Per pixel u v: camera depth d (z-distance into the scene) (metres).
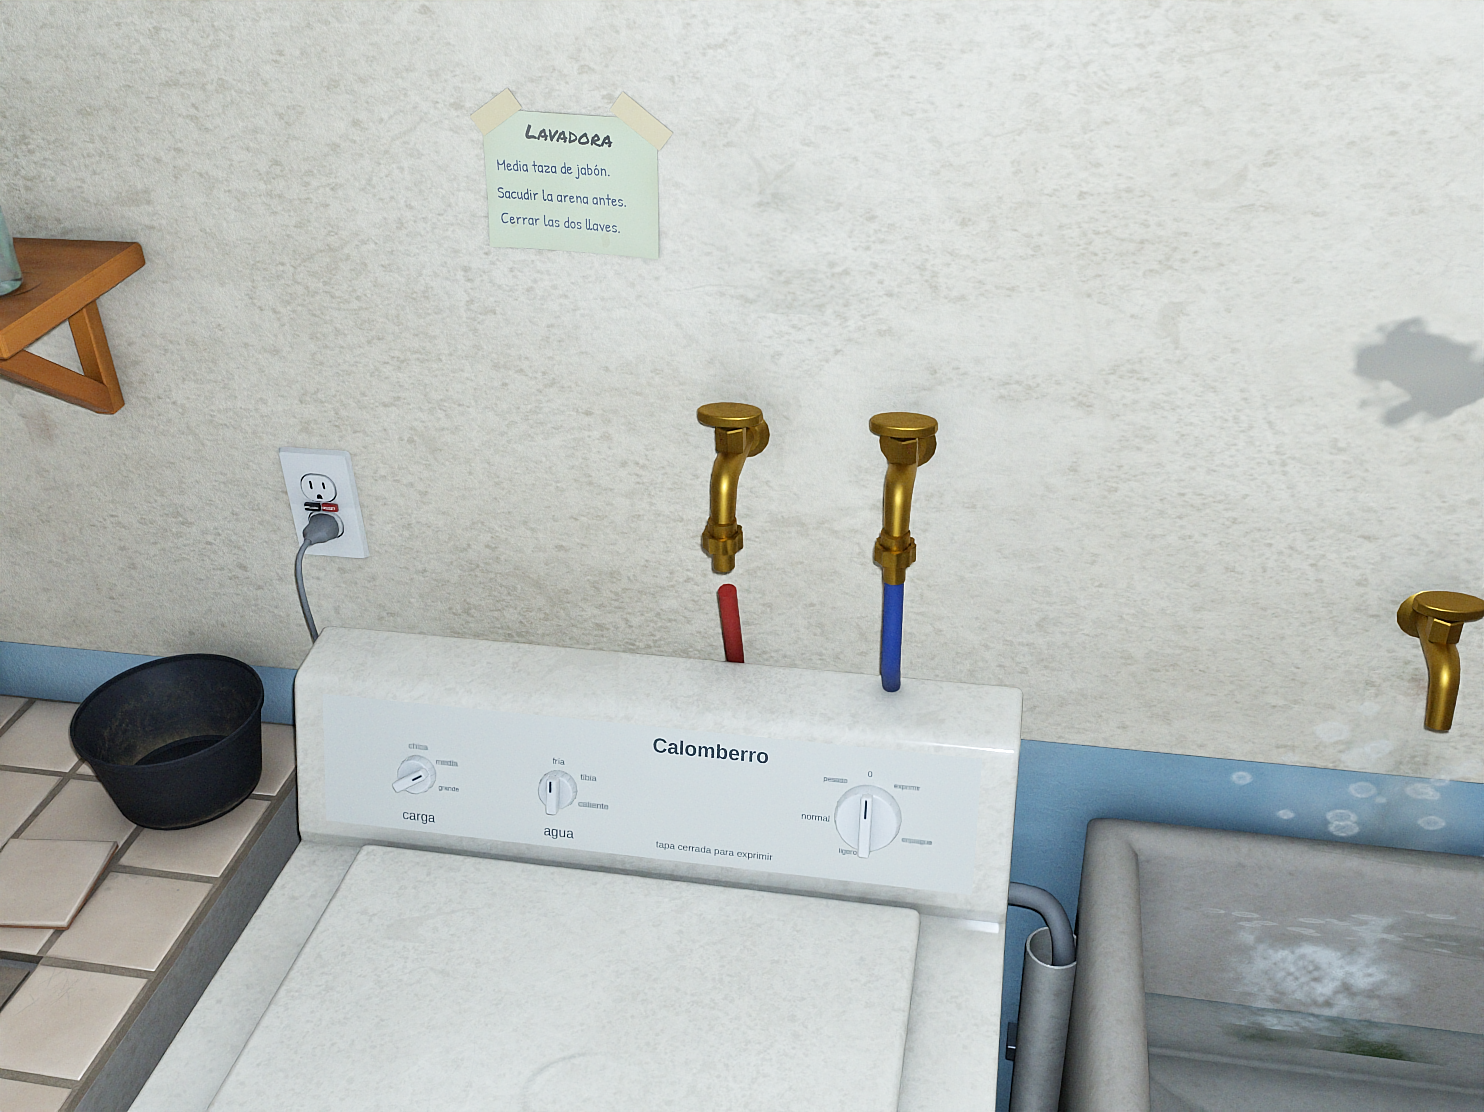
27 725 1.539
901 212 1.113
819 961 1.173
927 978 1.180
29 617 1.522
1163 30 1.009
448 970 1.178
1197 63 1.016
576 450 1.282
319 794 1.326
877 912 1.216
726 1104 1.061
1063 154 1.067
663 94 1.101
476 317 1.233
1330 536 1.184
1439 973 1.340
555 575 1.359
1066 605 1.267
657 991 1.152
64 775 1.470
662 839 1.267
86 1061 1.164
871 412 1.207
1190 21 1.003
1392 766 1.288
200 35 1.149
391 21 1.113
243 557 1.422
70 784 1.454
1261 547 1.201
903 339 1.167
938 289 1.140
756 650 1.359
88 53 1.176
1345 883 1.307
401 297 1.237
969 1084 1.092
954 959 1.196
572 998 1.149
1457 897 1.291
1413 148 1.018
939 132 1.076
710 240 1.155
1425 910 1.306
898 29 1.043
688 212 1.147
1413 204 1.037
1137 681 1.294
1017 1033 1.469
